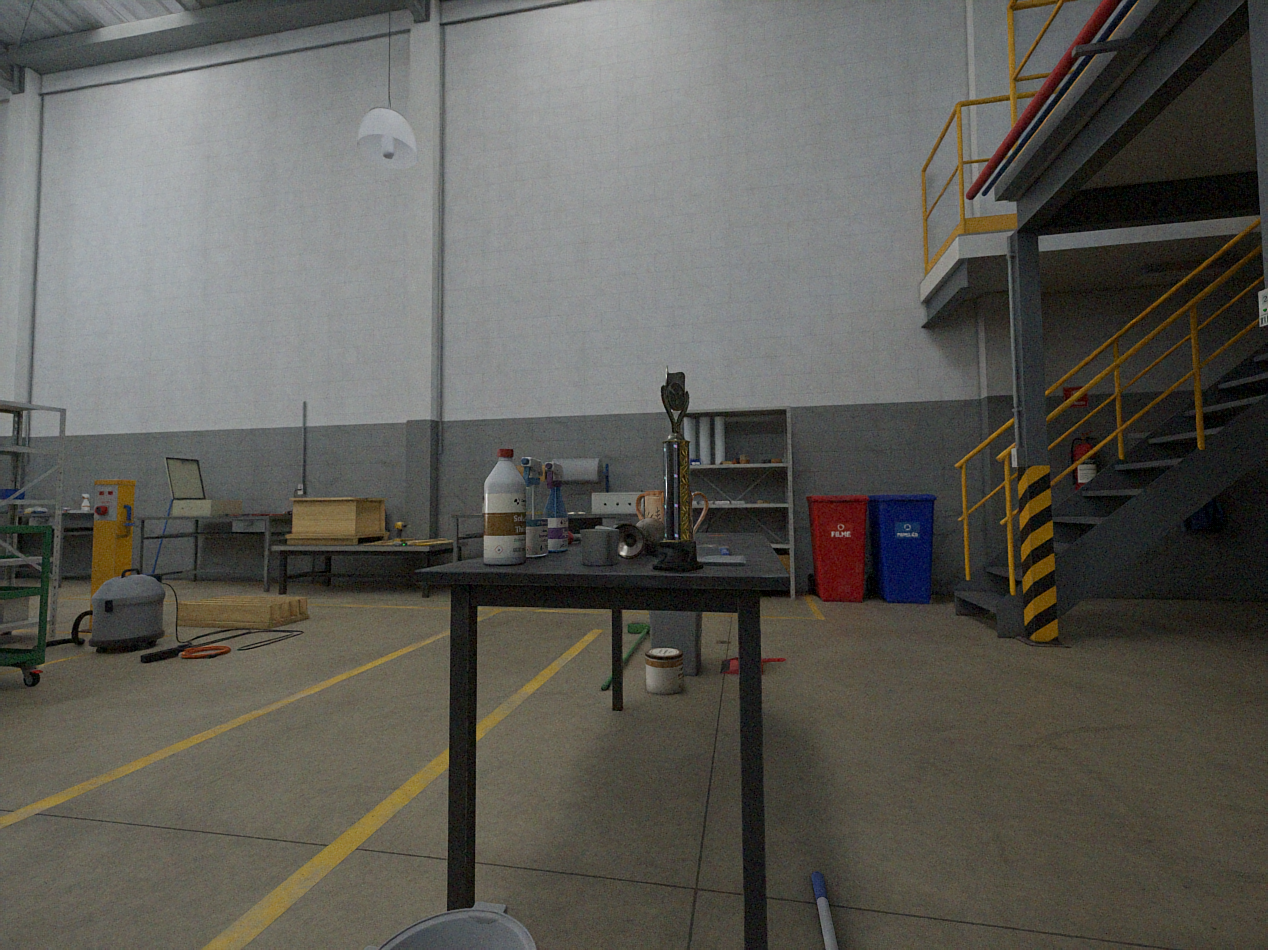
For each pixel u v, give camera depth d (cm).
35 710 251.1
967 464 545.0
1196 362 353.9
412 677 292.0
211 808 166.6
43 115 791.2
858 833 150.6
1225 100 284.3
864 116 580.4
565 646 353.3
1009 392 527.7
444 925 80.6
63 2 718.1
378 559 659.2
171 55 754.5
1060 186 313.4
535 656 330.4
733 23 611.6
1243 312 509.0
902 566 495.6
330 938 115.8
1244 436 347.9
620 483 609.0
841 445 567.8
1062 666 302.9
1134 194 356.8
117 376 744.5
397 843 147.9
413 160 603.0
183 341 727.6
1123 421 522.1
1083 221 361.4
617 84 633.3
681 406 109.9
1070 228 360.9
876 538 518.4
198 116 741.2
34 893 131.2
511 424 636.5
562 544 147.5
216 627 420.8
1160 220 352.5
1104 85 269.8
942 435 550.5
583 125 638.6
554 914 121.7
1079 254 456.4
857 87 583.2
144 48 749.4
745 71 606.4
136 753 205.1
